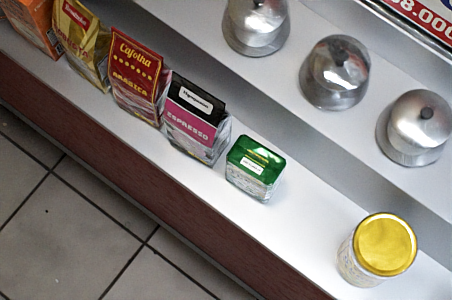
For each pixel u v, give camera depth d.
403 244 0.943
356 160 0.950
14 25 1.145
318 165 1.073
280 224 1.100
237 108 1.100
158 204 1.490
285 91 0.967
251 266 1.362
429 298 1.072
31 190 1.846
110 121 1.142
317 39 0.989
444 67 0.898
